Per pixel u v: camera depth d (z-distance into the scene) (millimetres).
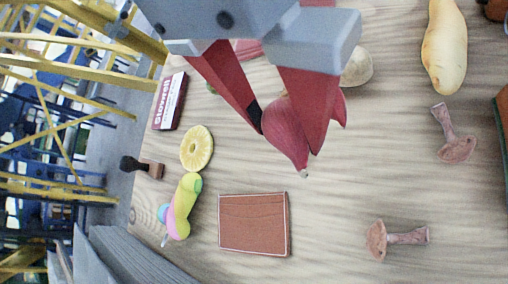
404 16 202
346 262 181
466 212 133
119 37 611
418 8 193
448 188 148
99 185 2568
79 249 282
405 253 154
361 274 170
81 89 3157
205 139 313
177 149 357
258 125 164
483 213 123
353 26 62
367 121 205
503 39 130
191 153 323
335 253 189
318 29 64
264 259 227
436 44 143
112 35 562
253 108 153
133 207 402
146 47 709
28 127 2336
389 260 160
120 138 2428
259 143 270
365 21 228
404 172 174
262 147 266
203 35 74
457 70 134
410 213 162
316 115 99
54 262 858
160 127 378
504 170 118
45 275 1685
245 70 315
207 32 71
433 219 149
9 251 1319
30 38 620
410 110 183
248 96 148
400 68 196
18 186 1232
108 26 552
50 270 923
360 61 180
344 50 61
